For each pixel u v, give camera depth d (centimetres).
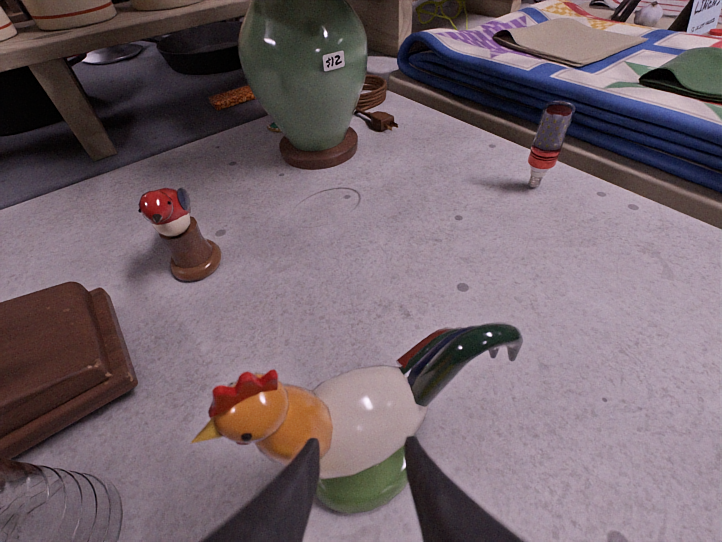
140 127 64.8
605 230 38.3
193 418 27.5
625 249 36.2
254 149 56.1
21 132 67.1
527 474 23.4
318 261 38.2
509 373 28.2
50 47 46.4
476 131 55.0
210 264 37.6
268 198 46.8
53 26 49.9
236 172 51.8
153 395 29.1
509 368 28.5
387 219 42.1
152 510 23.5
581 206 41.3
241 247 40.6
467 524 5.6
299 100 41.9
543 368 28.3
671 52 61.8
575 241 37.5
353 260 37.9
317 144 49.1
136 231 44.0
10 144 63.8
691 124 40.2
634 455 23.7
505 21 74.2
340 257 38.4
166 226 32.4
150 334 33.2
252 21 39.2
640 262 34.9
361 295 34.6
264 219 43.8
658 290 32.6
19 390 23.8
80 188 51.8
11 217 48.0
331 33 38.6
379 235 40.3
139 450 26.2
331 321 32.8
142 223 45.0
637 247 36.3
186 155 56.4
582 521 21.5
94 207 48.2
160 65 89.2
